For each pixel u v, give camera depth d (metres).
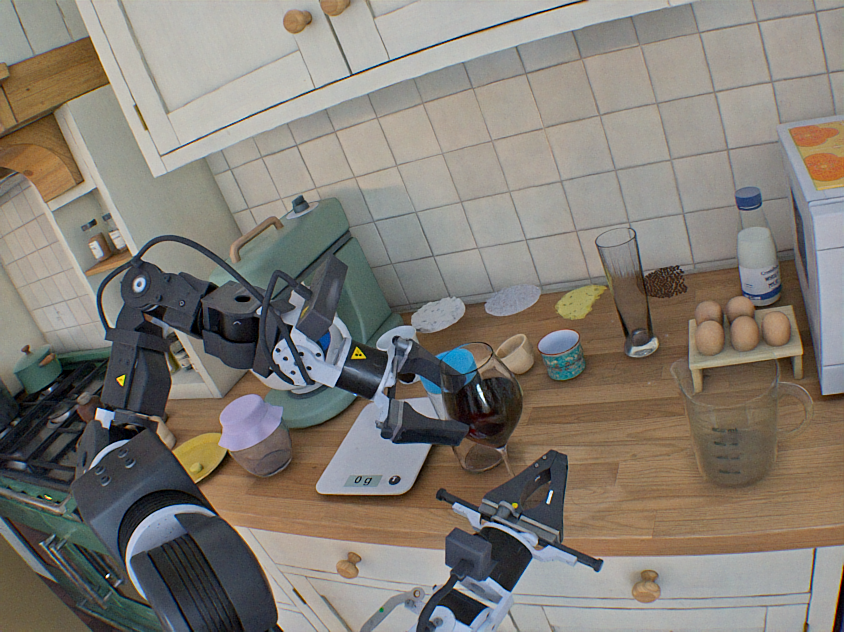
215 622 0.419
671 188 1.046
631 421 0.840
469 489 0.848
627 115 1.010
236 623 0.430
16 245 1.972
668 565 0.728
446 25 0.732
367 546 0.958
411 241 1.322
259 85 0.878
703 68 0.913
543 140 1.095
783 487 0.626
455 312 1.177
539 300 1.243
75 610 2.243
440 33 0.741
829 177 0.644
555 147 1.093
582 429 0.867
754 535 0.595
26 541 1.924
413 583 0.971
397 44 0.769
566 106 1.044
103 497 0.514
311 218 1.162
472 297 1.338
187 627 0.404
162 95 0.965
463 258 1.295
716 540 0.620
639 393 0.884
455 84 1.100
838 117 0.797
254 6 0.818
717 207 1.028
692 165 1.008
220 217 1.444
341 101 0.845
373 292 1.305
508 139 1.120
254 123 0.918
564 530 0.719
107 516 0.508
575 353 0.962
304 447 1.092
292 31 0.772
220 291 0.709
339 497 0.934
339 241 1.225
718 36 0.874
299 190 1.362
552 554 0.539
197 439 1.228
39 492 1.473
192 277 0.712
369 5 0.758
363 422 1.061
